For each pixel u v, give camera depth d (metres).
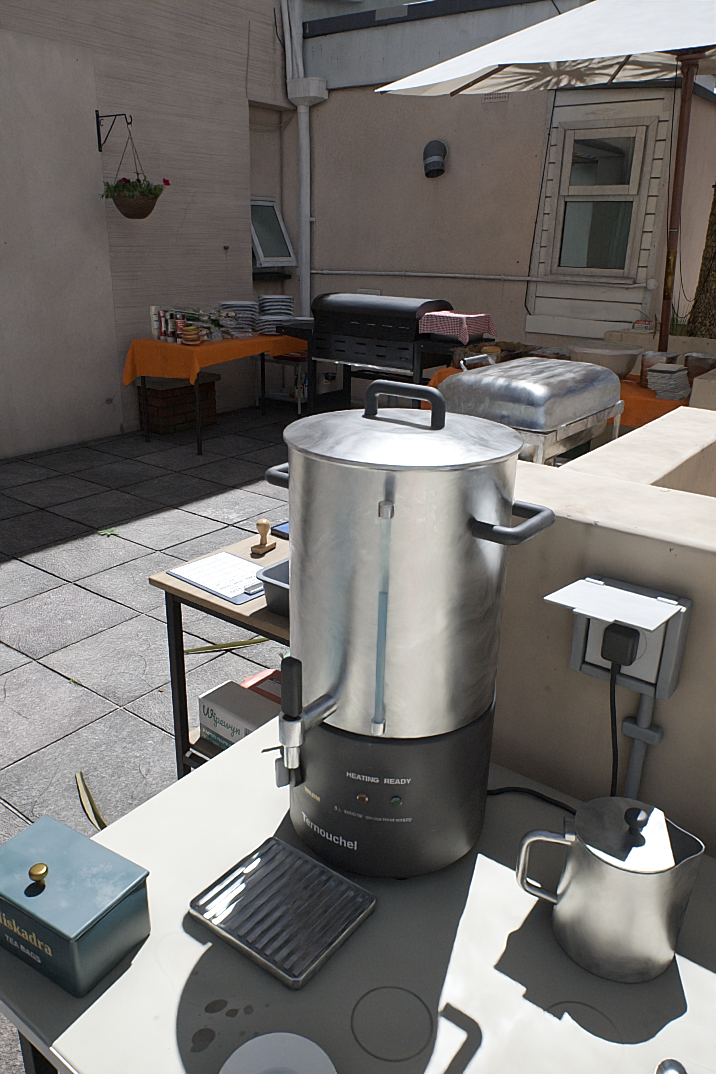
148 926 0.794
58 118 4.911
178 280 5.929
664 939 0.753
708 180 5.685
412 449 0.716
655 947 0.750
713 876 0.890
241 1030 0.707
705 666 0.887
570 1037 0.707
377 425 0.770
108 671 2.712
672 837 0.790
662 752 0.948
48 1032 0.701
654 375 3.580
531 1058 0.688
